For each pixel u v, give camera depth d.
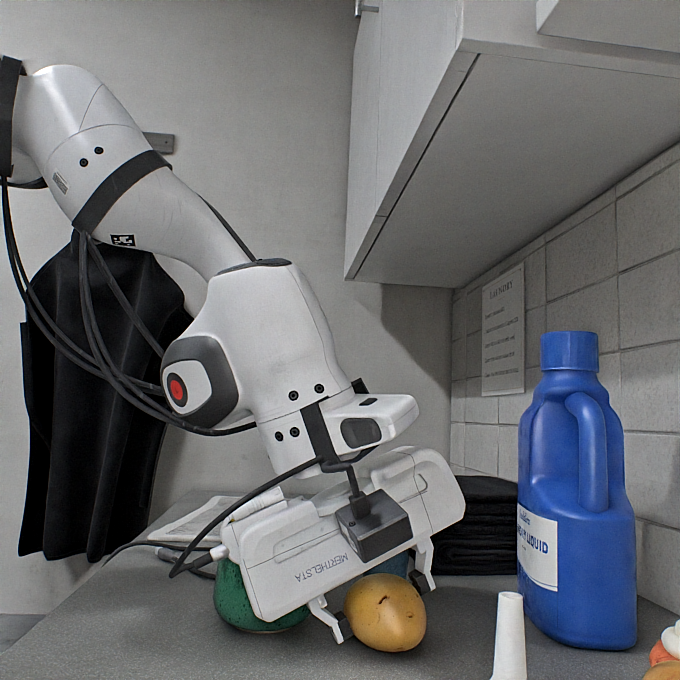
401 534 0.395
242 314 0.440
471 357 1.284
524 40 0.485
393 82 0.815
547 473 0.546
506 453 1.055
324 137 1.478
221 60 1.475
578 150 0.667
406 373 1.418
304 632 0.487
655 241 0.658
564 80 0.531
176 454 1.329
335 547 0.452
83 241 0.528
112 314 1.301
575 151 0.669
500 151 0.679
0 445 1.287
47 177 0.539
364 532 0.385
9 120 0.528
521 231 0.959
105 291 1.279
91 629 0.471
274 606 0.432
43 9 1.439
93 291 1.271
